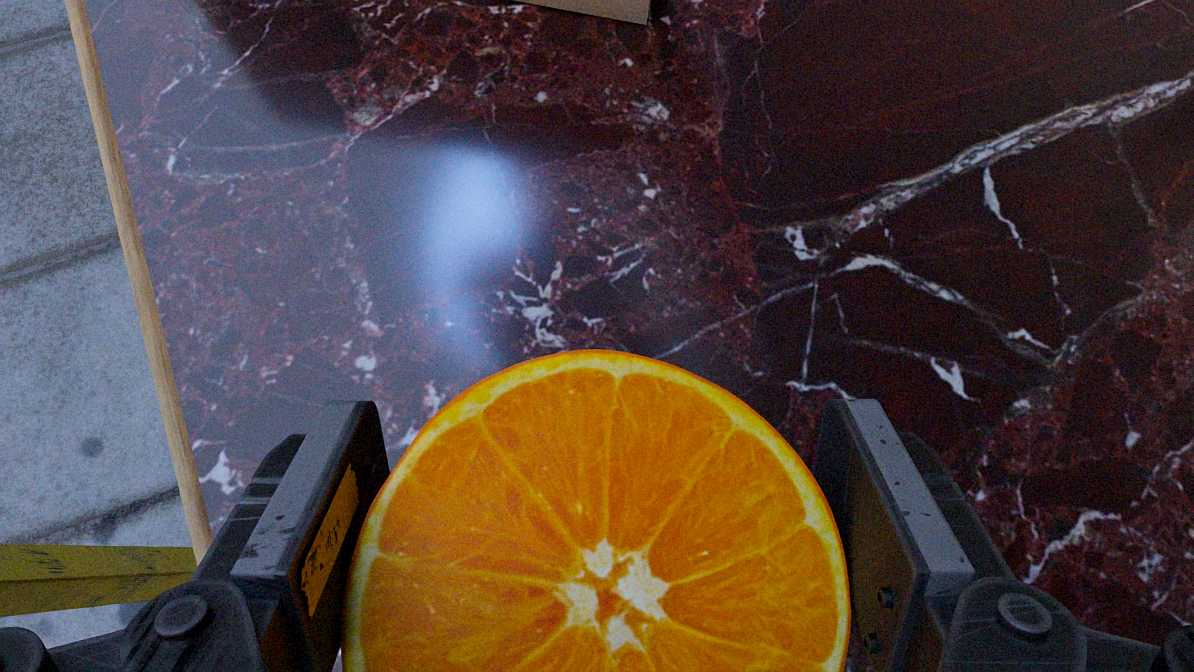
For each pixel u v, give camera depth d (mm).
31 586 522
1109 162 201
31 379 1044
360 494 110
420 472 107
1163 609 168
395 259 186
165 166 191
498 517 106
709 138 199
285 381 176
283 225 187
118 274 1093
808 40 209
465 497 106
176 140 193
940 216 195
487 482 107
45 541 983
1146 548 172
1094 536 172
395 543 104
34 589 529
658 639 102
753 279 188
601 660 101
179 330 179
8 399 1035
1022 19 214
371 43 204
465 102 199
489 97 200
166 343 178
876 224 193
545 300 184
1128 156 202
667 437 110
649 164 196
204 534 168
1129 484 176
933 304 187
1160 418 181
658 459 109
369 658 99
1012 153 201
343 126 196
